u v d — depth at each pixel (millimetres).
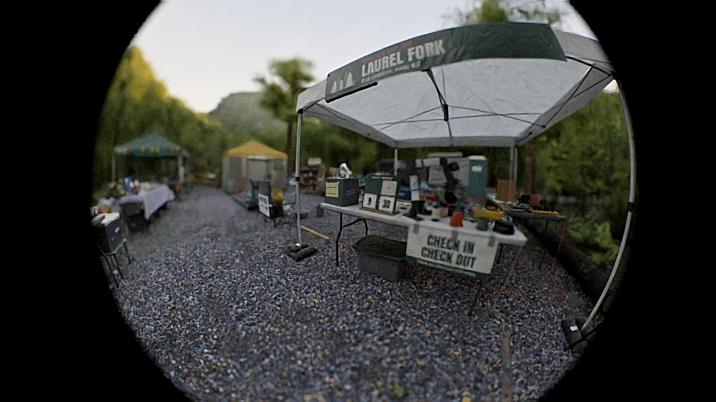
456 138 3257
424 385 410
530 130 1761
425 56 791
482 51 577
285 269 1463
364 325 874
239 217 3000
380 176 1411
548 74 705
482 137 2901
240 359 429
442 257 927
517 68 976
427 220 1107
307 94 1551
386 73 958
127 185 901
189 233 1744
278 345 623
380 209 1338
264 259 1579
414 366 538
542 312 586
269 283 1198
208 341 435
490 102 2009
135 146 1932
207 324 552
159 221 1757
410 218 1163
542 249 1510
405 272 1536
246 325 692
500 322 691
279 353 566
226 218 2805
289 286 1212
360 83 1102
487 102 2098
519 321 621
